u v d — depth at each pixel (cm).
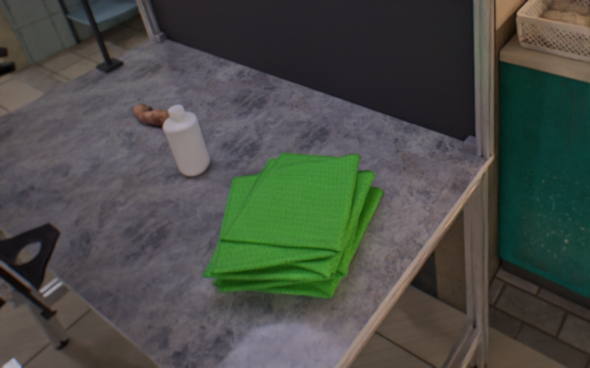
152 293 99.1
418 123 133.4
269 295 96.6
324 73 145.6
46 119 151.1
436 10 114.1
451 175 118.2
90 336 183.0
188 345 89.8
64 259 107.8
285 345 88.3
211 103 150.6
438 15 114.4
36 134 145.4
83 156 135.4
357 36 131.5
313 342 88.3
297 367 85.0
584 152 146.5
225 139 136.2
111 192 123.2
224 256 95.6
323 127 136.8
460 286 172.4
